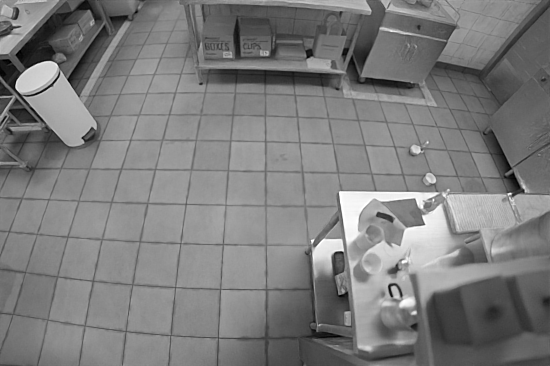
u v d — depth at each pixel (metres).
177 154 2.066
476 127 2.456
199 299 1.551
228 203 1.881
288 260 1.703
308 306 1.565
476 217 0.949
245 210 1.862
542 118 1.687
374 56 2.248
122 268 1.606
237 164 2.048
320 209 1.897
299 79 2.591
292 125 2.276
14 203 1.760
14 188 1.824
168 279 1.597
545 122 1.665
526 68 2.290
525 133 1.850
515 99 1.930
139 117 2.243
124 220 1.769
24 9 1.828
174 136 2.153
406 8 1.891
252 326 1.492
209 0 1.705
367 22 2.227
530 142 1.805
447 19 1.903
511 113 1.985
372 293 0.818
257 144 2.154
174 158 2.046
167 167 2.002
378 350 0.655
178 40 2.860
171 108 2.310
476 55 2.701
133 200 1.848
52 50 2.425
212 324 1.484
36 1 1.903
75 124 1.880
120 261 1.627
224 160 2.060
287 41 2.430
